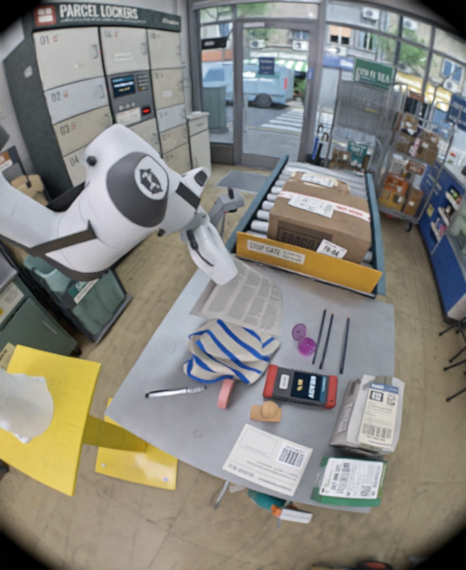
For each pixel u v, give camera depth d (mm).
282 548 621
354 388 406
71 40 631
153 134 1629
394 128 1722
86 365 499
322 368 495
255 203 882
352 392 402
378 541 551
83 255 238
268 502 409
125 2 961
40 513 599
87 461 887
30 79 645
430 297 1596
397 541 516
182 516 748
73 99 881
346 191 759
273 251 669
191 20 1679
